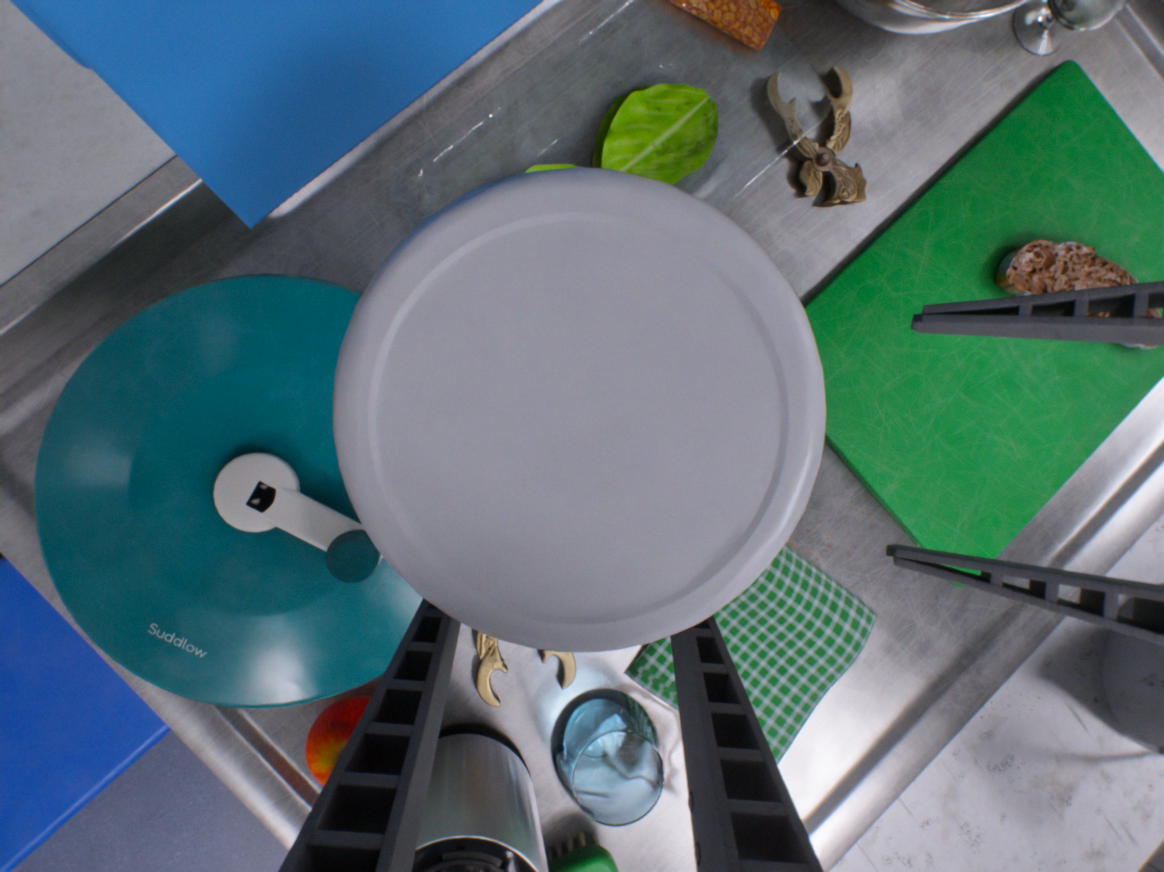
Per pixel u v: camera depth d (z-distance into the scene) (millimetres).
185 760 1365
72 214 462
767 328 115
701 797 118
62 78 370
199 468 377
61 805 810
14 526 524
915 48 656
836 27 645
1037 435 647
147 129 447
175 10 149
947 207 642
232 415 381
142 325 391
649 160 595
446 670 139
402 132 584
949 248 641
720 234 112
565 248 114
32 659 810
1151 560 781
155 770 1357
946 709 629
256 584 380
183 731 536
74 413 383
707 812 114
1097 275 648
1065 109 664
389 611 400
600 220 112
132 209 478
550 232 113
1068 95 665
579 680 590
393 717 128
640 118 597
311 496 384
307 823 101
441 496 123
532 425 120
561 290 115
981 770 742
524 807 477
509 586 127
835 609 605
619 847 590
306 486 384
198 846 1363
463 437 121
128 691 824
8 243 442
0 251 442
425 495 123
